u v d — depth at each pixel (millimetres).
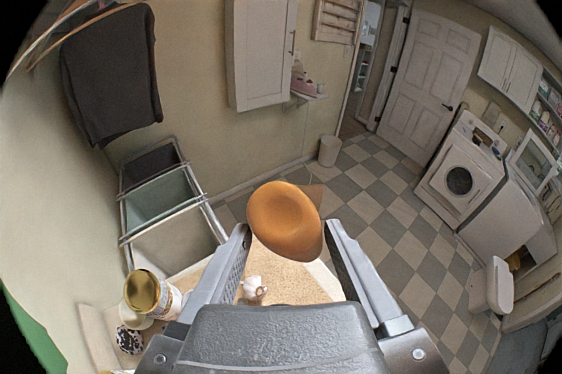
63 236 233
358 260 88
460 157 1264
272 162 1799
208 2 594
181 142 1080
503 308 578
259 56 907
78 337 111
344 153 2298
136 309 198
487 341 667
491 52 750
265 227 121
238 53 817
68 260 220
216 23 714
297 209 124
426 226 1631
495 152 1146
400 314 52
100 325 207
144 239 599
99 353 135
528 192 877
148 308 207
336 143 2019
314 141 2002
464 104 1494
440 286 1190
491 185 1076
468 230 1405
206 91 975
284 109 1456
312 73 1368
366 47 3296
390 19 1651
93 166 551
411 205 1810
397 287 1219
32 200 124
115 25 243
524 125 854
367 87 2568
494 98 1105
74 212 326
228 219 1538
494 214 1097
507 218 962
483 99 1243
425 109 1900
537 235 674
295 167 2039
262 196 128
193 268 400
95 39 220
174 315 273
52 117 224
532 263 779
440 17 1063
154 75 462
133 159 899
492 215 1119
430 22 1210
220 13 681
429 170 1640
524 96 633
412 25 1410
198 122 1076
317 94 1233
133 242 557
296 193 127
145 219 832
